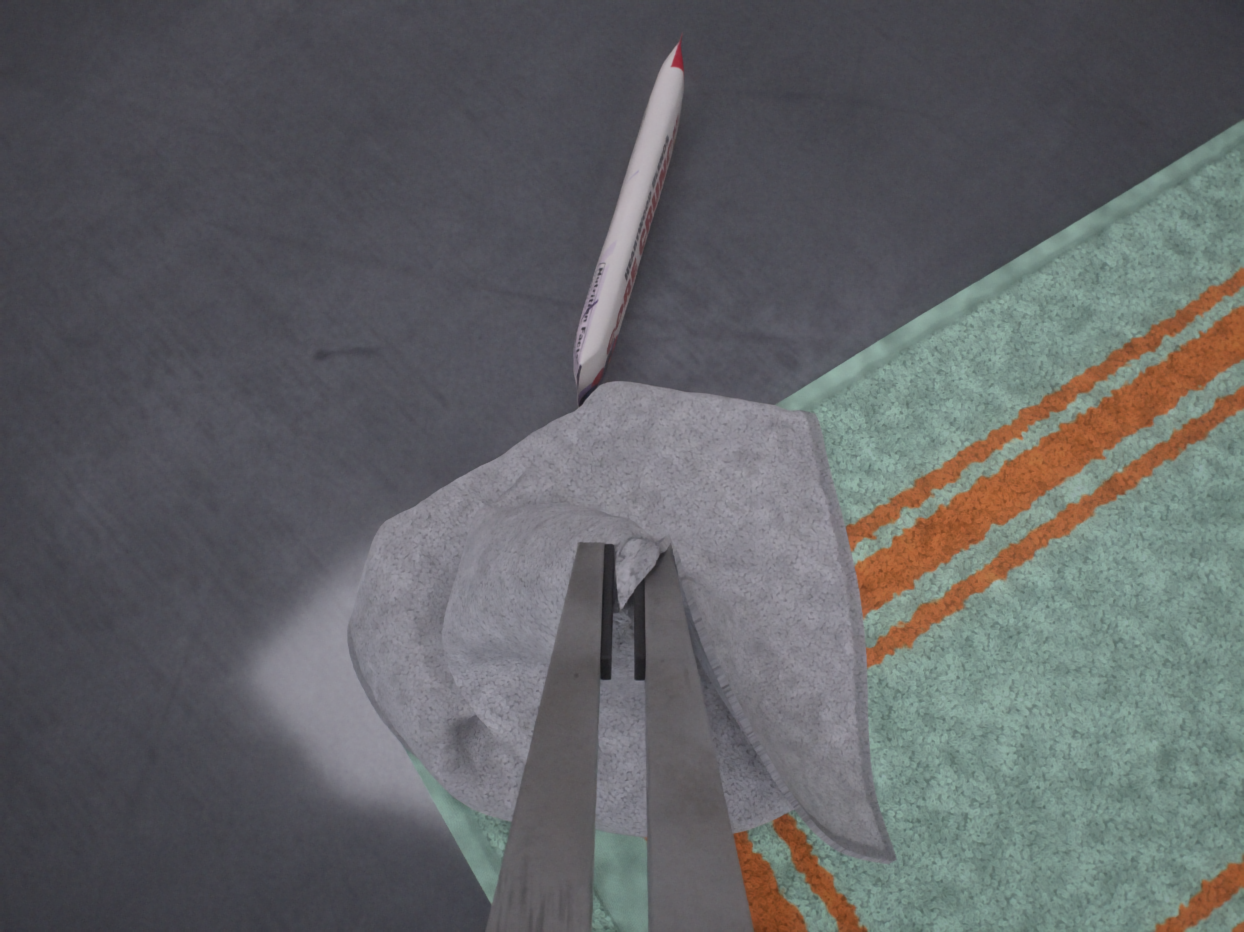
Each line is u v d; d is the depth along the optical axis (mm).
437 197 368
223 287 354
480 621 249
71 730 306
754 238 367
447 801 299
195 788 302
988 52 397
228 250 359
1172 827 304
